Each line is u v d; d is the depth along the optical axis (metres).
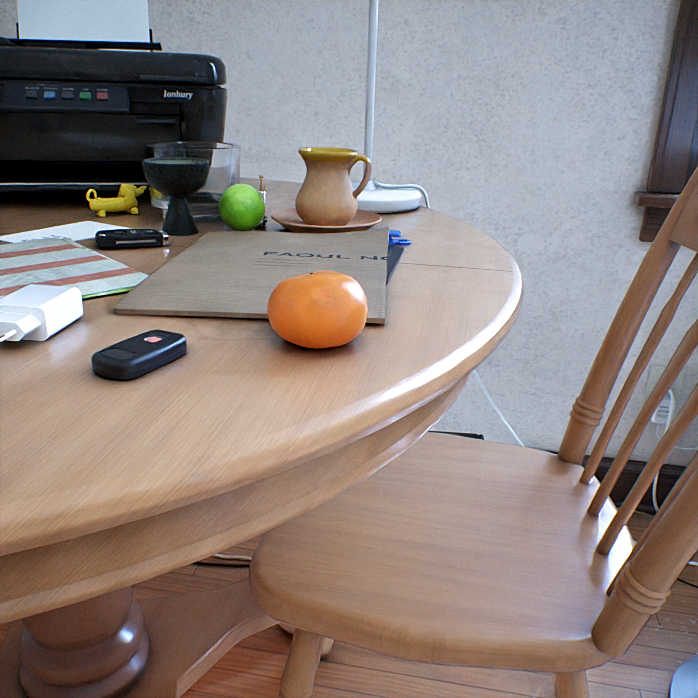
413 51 1.365
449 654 0.620
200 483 0.327
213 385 0.411
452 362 0.463
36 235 0.773
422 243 0.800
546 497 0.835
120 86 0.933
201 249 0.712
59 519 0.295
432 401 0.548
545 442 1.603
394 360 0.458
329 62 1.401
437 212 1.001
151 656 1.017
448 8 1.327
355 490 0.836
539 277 1.473
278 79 1.431
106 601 0.898
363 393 0.407
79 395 0.393
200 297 0.553
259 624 1.107
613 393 1.532
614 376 0.880
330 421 0.377
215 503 0.389
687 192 0.821
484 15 1.320
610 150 1.361
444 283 0.641
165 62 0.938
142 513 0.315
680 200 0.826
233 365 0.441
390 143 1.434
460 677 1.133
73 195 1.000
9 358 0.441
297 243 0.747
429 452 0.929
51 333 0.473
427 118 1.404
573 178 1.392
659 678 1.143
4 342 0.467
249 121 1.472
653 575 0.563
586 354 1.513
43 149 0.948
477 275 0.672
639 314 0.856
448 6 1.326
